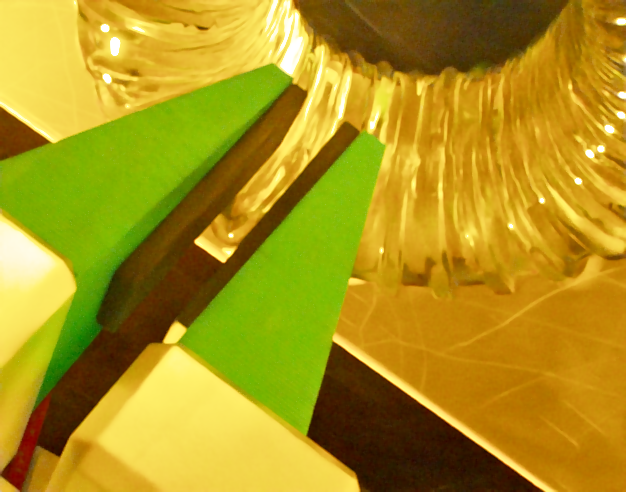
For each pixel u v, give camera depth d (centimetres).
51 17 14.6
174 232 8.6
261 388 7.3
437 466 204.7
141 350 191.0
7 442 8.4
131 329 185.9
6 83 15.9
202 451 6.5
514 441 21.7
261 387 7.3
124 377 6.7
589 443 21.1
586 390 19.6
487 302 18.0
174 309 177.5
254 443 6.6
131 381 6.6
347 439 203.3
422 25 13.4
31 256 6.7
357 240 8.7
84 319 8.4
